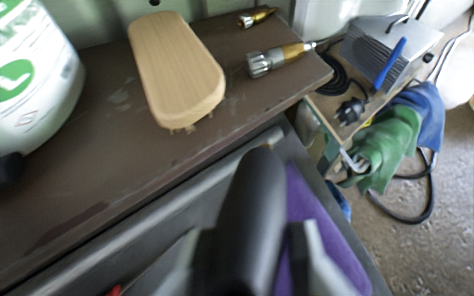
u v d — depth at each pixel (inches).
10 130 4.79
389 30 17.71
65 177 4.99
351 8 15.28
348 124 14.28
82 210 4.50
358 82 18.08
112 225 11.82
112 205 4.63
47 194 4.69
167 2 10.55
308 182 14.41
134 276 10.31
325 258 3.03
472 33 93.55
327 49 21.84
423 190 38.19
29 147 5.24
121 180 5.03
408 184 38.87
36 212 4.42
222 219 3.41
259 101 7.34
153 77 6.10
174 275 2.78
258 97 7.49
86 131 5.97
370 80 18.59
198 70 6.49
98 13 9.26
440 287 28.29
